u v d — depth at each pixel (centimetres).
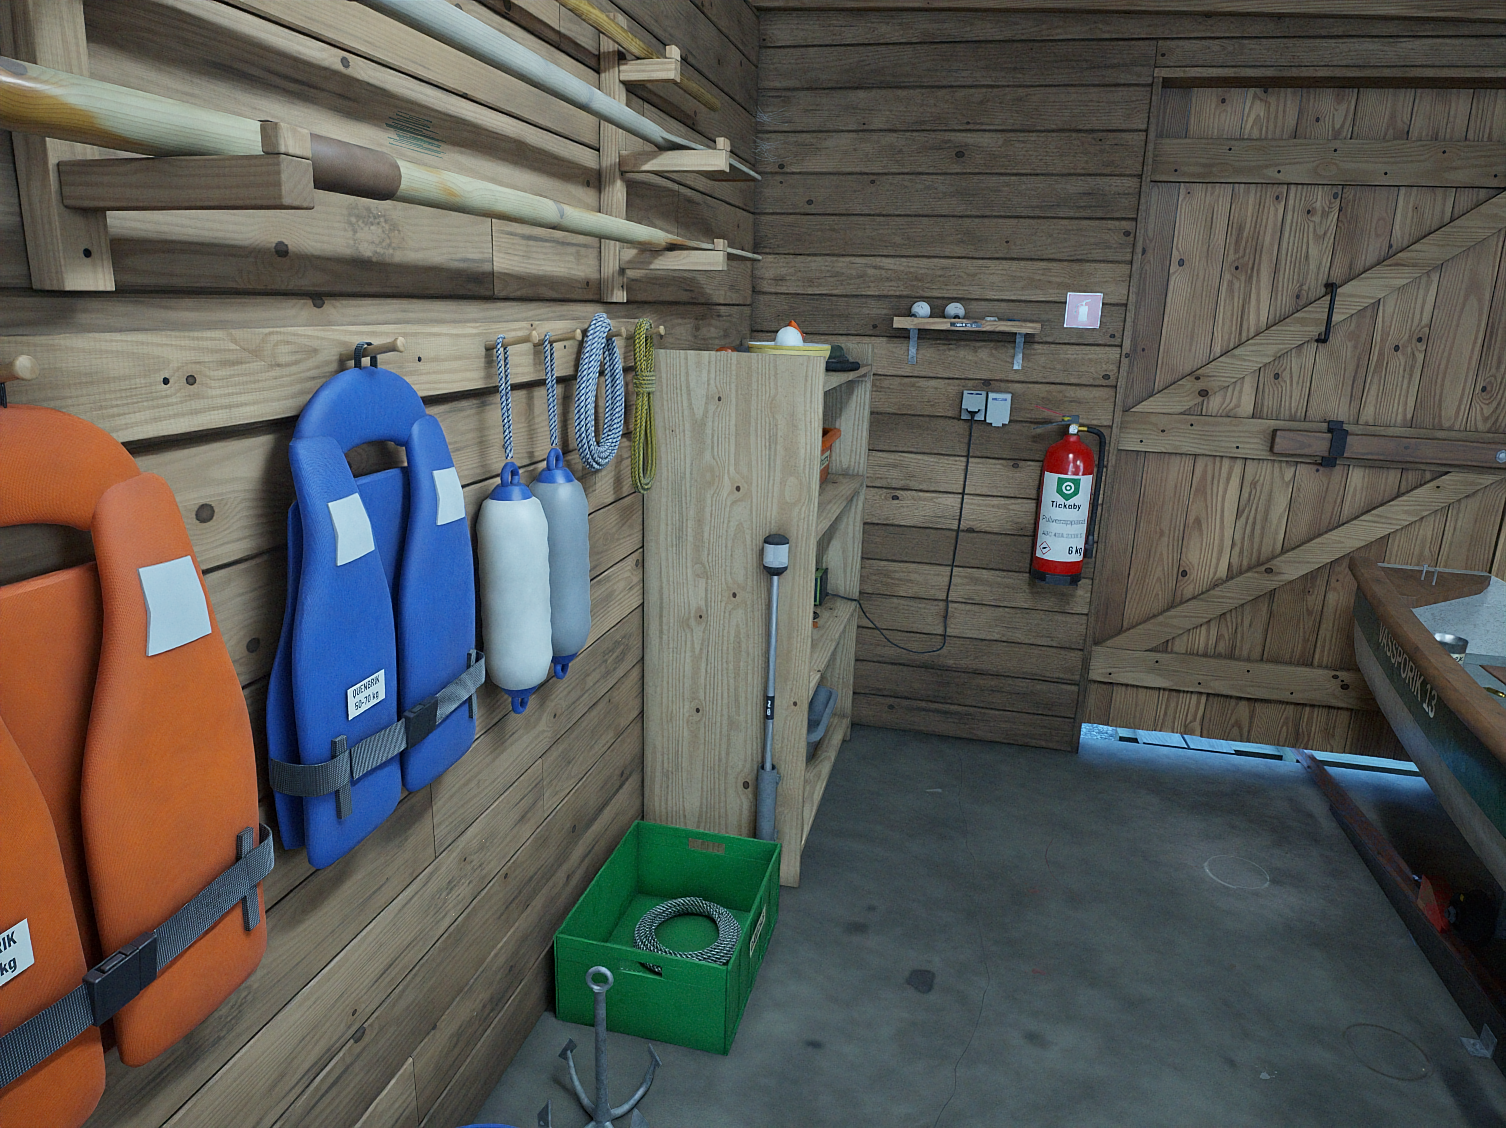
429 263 131.2
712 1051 184.8
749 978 200.1
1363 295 275.1
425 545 120.8
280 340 101.6
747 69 276.7
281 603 108.7
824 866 248.7
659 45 207.2
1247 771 307.6
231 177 70.1
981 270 287.7
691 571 224.9
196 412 91.5
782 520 216.5
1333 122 268.5
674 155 179.2
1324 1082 180.6
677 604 227.9
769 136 292.8
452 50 131.3
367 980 131.9
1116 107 268.4
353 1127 132.1
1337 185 272.1
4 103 57.7
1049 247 281.7
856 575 306.9
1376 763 325.5
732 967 180.6
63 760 77.9
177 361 88.7
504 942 173.2
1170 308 290.8
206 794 88.3
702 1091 175.6
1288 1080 181.0
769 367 208.7
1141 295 291.8
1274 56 256.2
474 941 161.7
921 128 282.0
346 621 106.1
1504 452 270.9
